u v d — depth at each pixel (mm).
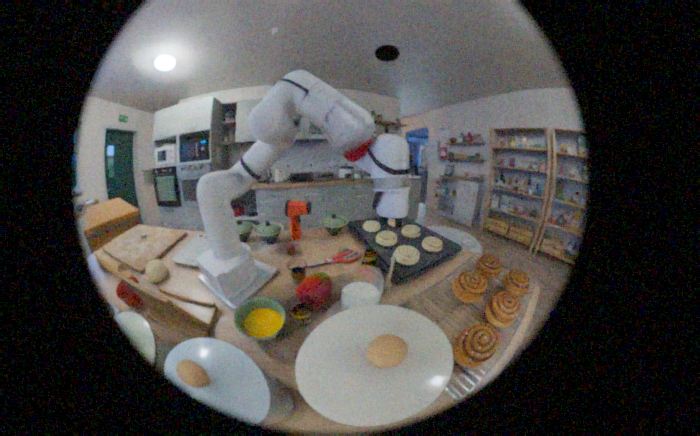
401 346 54
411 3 511
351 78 2000
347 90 2404
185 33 478
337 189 1983
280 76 1833
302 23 867
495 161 1619
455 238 699
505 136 1367
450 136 2625
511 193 1325
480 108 1757
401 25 804
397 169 236
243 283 267
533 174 882
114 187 706
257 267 350
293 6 645
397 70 1633
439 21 593
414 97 2469
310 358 65
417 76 1684
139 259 177
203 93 1744
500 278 179
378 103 2583
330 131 256
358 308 126
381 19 782
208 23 524
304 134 2020
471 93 1664
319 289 249
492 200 1535
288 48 1224
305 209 527
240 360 53
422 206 3406
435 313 185
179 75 1017
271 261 409
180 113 1265
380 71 1726
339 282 332
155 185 1233
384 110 2632
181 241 403
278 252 461
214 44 824
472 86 1445
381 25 860
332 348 75
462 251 365
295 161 2353
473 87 1459
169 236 382
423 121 3364
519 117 999
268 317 194
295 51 1296
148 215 1539
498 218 1526
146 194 1551
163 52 499
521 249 839
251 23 735
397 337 63
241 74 1564
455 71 1265
